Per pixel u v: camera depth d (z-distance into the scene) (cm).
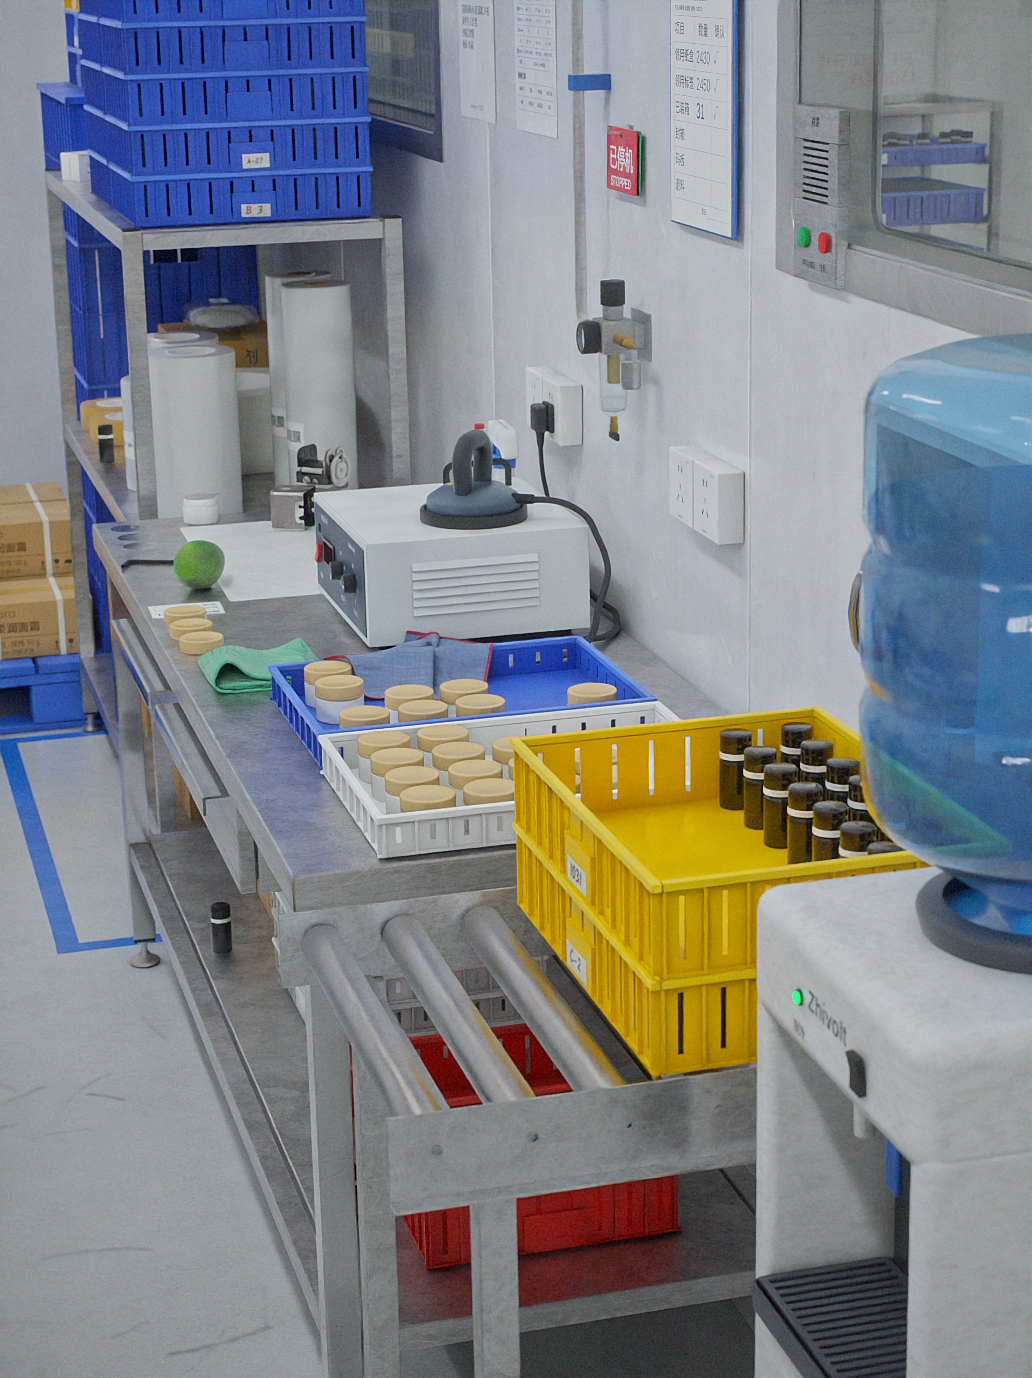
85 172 510.2
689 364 318.8
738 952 202.3
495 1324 200.3
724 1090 201.9
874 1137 196.5
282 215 430.5
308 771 293.1
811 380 280.9
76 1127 378.3
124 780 427.1
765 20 283.9
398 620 338.8
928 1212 166.2
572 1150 199.8
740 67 292.5
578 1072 206.8
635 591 348.9
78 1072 396.6
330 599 361.6
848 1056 172.5
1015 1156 166.7
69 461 549.8
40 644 569.6
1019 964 172.8
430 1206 196.0
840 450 274.9
